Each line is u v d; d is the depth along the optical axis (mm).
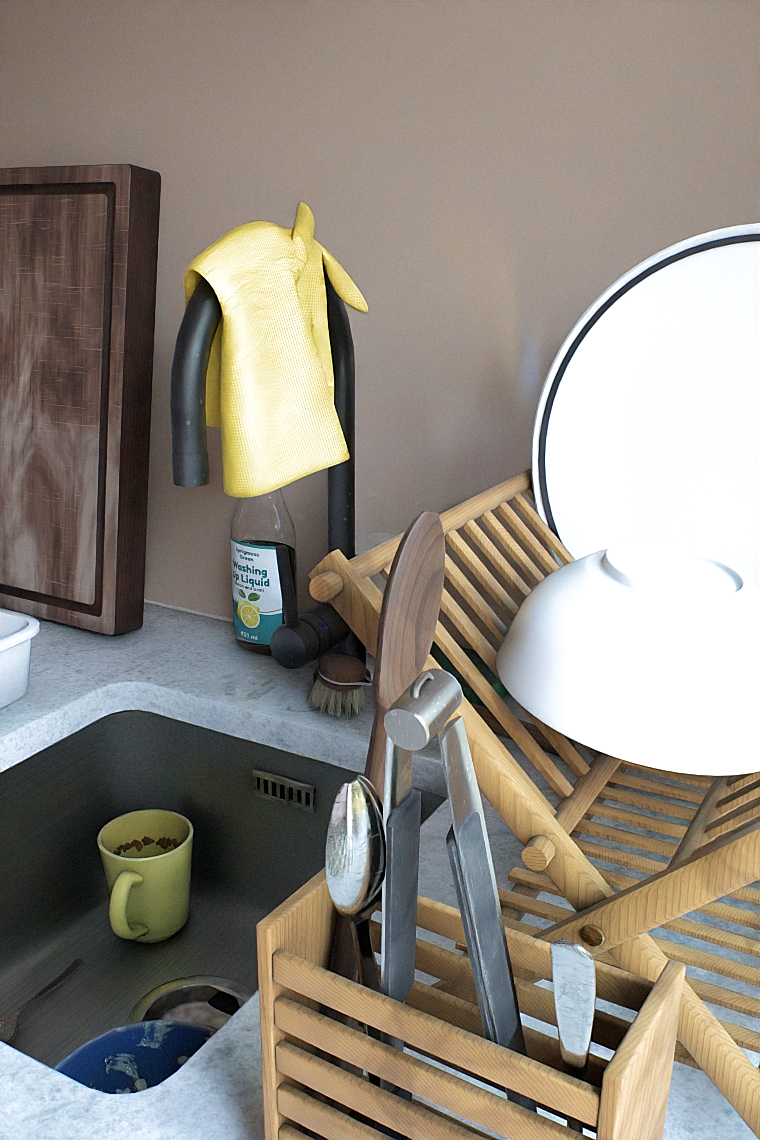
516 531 642
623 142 811
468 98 860
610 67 800
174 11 971
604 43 797
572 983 335
